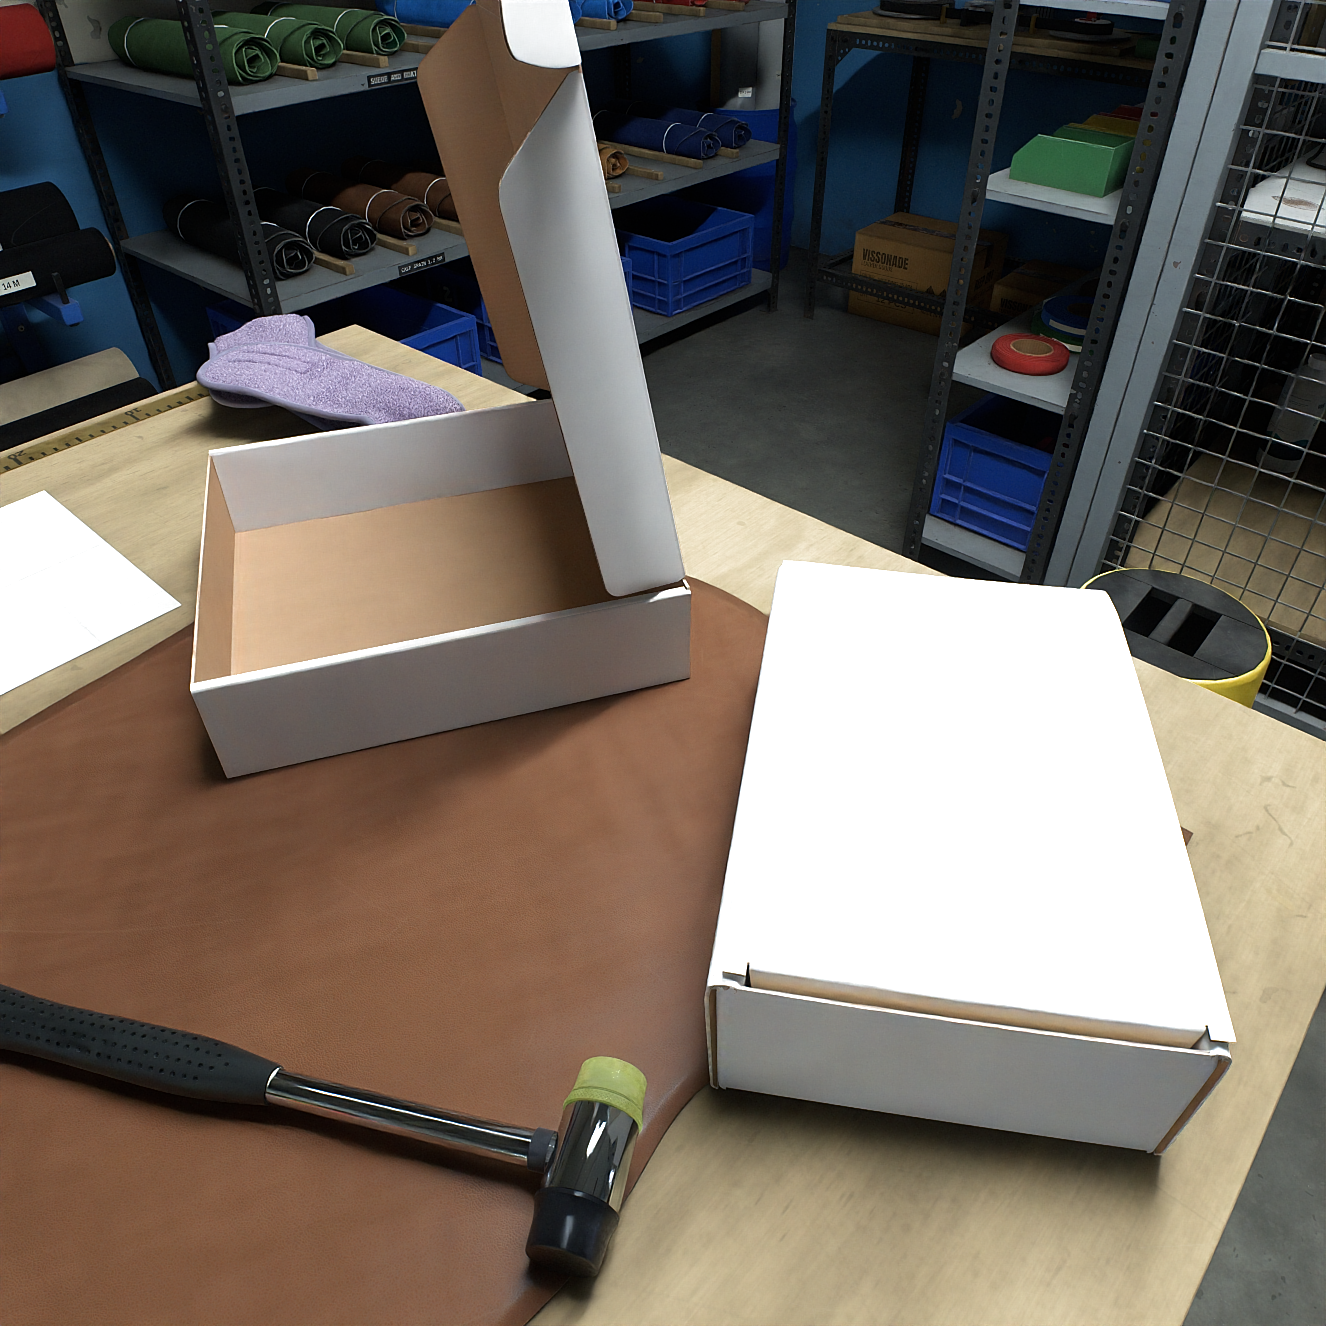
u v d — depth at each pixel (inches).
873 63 128.74
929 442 74.79
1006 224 127.70
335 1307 12.53
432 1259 13.00
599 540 18.62
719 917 13.93
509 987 16.19
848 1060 13.68
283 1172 13.87
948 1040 12.93
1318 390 73.58
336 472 26.65
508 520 27.10
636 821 18.93
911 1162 14.05
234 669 22.32
